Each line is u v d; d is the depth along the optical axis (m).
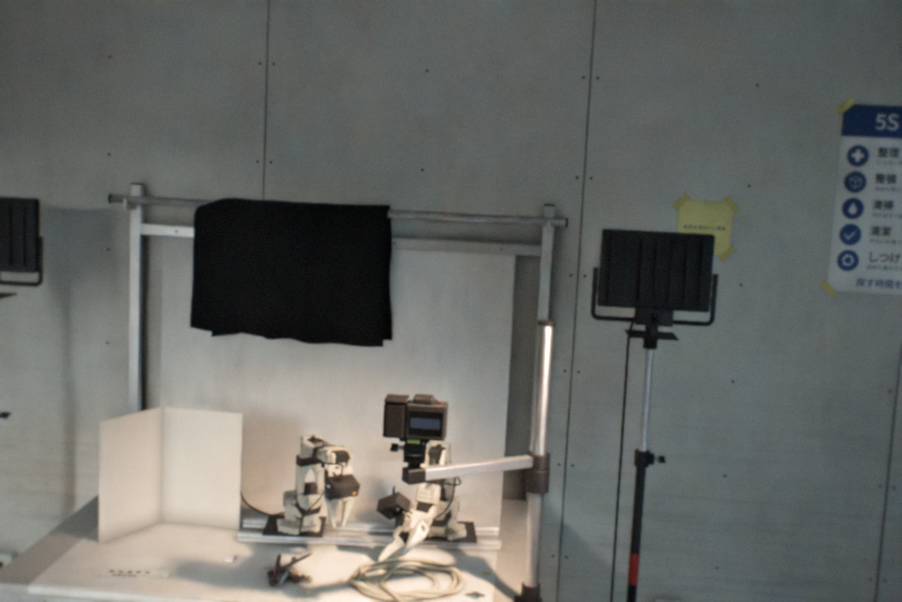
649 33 3.024
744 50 3.011
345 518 2.552
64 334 3.261
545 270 3.063
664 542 3.200
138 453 2.722
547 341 2.310
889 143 3.011
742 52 3.012
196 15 3.113
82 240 3.221
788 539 3.171
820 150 3.028
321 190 3.148
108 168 3.188
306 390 3.150
